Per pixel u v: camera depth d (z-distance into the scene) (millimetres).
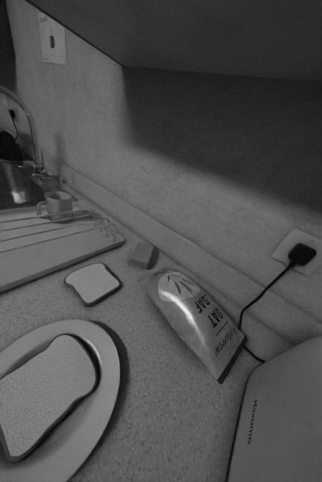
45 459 184
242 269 461
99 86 571
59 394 224
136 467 204
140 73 464
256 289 435
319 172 309
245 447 211
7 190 969
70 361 256
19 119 1072
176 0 205
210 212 466
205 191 456
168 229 559
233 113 362
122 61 456
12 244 441
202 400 276
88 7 273
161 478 202
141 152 549
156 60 384
